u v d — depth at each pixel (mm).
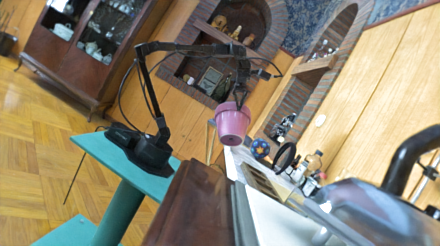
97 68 2461
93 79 2477
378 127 858
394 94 854
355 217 172
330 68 1550
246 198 222
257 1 2980
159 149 867
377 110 915
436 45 724
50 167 1487
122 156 832
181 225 143
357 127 995
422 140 175
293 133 1610
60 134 1952
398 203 170
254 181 618
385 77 966
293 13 2859
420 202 529
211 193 217
